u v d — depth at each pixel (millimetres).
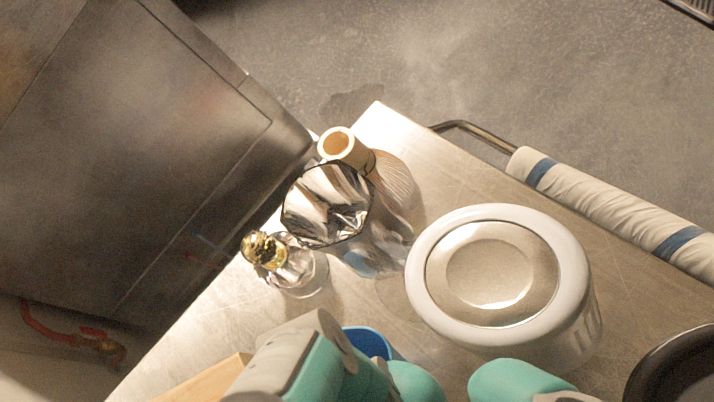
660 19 1101
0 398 790
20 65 710
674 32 1081
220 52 849
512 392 190
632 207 430
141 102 838
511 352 244
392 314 462
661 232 416
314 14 1633
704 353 236
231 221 1139
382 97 1430
